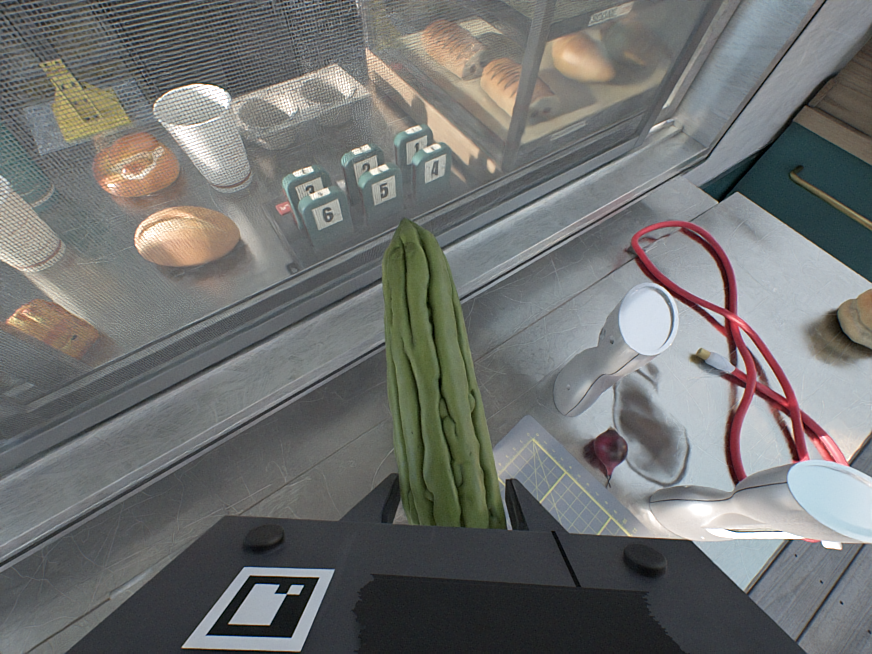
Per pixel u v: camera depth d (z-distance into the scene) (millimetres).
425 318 144
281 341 330
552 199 433
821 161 798
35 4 1232
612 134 450
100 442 283
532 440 357
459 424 131
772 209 911
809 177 826
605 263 505
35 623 298
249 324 306
